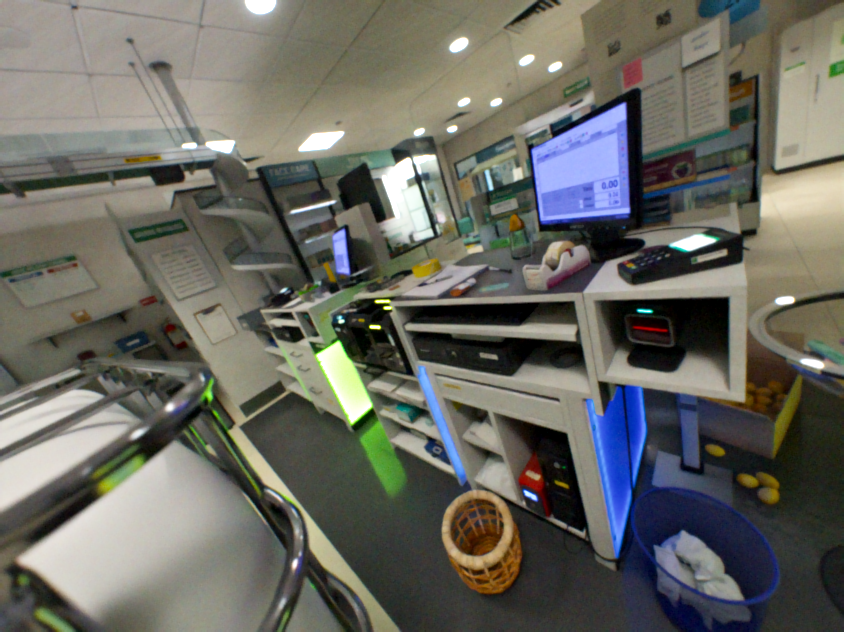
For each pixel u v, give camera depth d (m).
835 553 0.823
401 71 3.521
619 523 0.945
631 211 0.626
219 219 2.681
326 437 2.144
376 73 3.362
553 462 0.908
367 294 1.532
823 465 1.019
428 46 3.197
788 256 2.302
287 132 4.048
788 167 4.342
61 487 0.172
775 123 4.393
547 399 0.820
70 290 3.648
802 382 1.319
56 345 3.570
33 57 1.772
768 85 4.487
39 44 1.710
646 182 0.802
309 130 4.244
